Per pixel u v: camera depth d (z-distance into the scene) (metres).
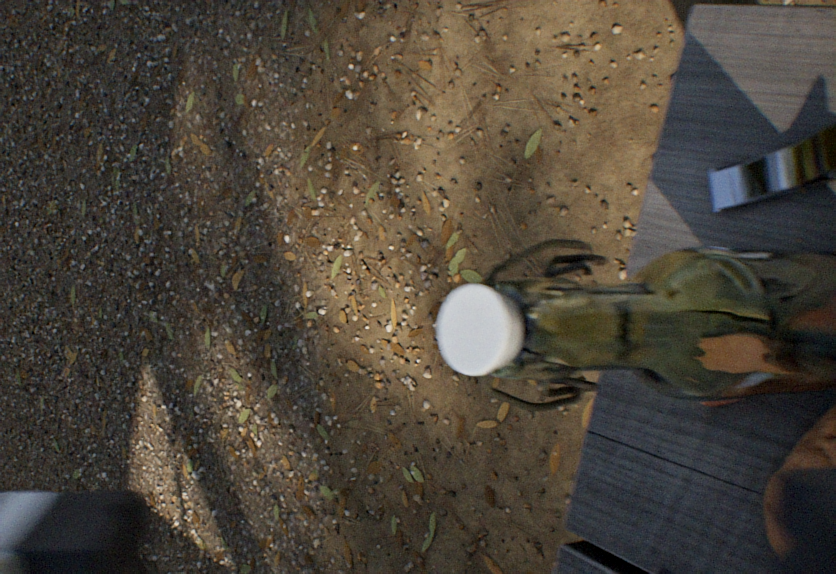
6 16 3.033
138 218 2.480
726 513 0.531
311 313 1.977
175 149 2.328
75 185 2.736
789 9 0.498
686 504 0.548
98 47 2.603
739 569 0.527
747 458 0.521
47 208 2.865
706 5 0.530
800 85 0.495
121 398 2.579
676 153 0.545
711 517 0.537
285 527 2.069
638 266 0.564
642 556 0.570
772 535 0.497
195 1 2.250
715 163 0.528
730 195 0.517
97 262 2.644
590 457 0.594
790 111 0.498
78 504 0.108
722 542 0.533
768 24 0.505
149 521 0.114
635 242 0.565
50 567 0.099
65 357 2.824
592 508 0.594
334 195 1.912
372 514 1.862
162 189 2.386
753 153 0.513
